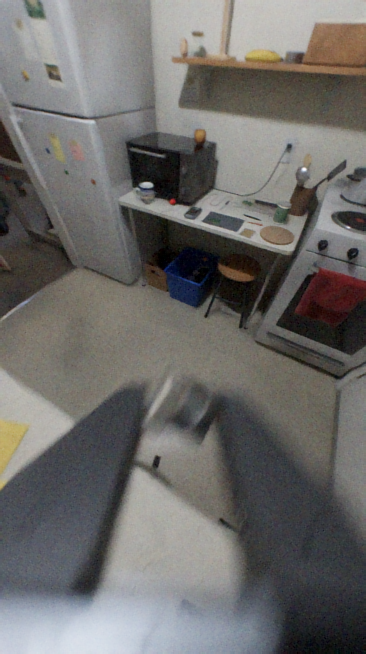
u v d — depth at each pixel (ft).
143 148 3.790
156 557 0.880
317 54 2.726
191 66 3.728
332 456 3.660
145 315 5.551
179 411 0.401
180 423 0.377
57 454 0.244
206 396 0.385
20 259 6.804
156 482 1.037
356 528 0.200
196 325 5.409
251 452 0.270
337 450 3.625
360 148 3.448
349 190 3.247
